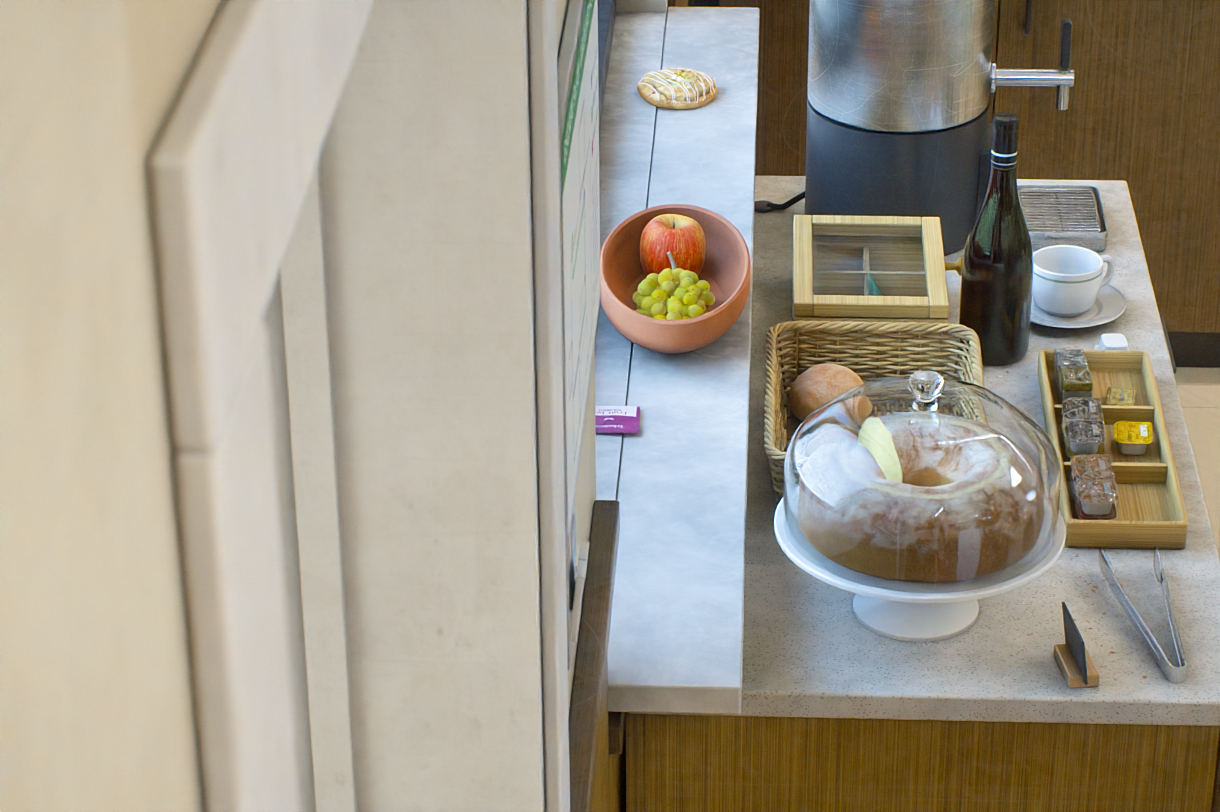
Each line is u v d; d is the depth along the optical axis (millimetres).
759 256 3770
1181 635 2981
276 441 1934
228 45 766
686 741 2930
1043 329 3585
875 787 2945
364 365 1905
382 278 1876
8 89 577
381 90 1817
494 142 1830
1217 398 5252
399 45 1803
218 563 753
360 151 1836
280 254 830
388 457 1936
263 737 815
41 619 611
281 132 828
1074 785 2933
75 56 632
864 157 3695
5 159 576
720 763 2940
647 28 4194
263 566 811
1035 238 3766
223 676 769
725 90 3994
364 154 1837
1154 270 5195
